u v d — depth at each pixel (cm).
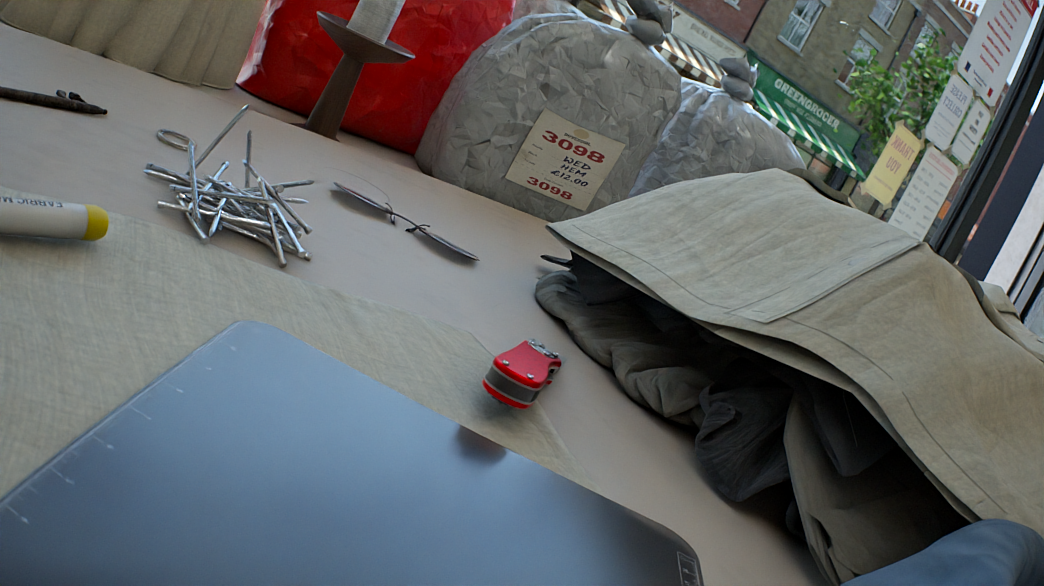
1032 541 35.0
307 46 94.5
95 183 42.5
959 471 38.6
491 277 64.0
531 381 39.8
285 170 63.1
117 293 33.3
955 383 42.0
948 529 44.3
